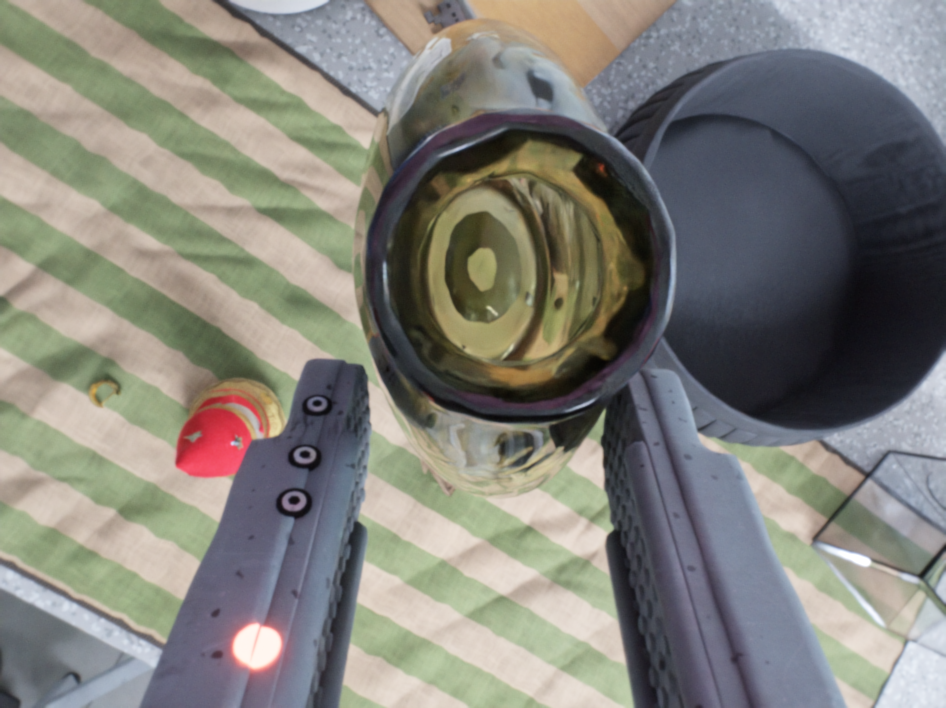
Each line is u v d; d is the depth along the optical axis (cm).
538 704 36.1
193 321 32.8
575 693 36.5
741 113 38.5
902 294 36.8
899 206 36.6
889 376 34.5
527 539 36.0
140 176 32.4
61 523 31.6
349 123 34.4
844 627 39.8
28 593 31.4
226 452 25.5
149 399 32.4
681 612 8.3
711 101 36.4
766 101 36.7
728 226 38.5
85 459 31.8
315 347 34.0
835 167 39.1
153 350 32.5
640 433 11.0
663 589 8.7
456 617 35.2
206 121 33.1
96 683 102.7
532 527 36.1
